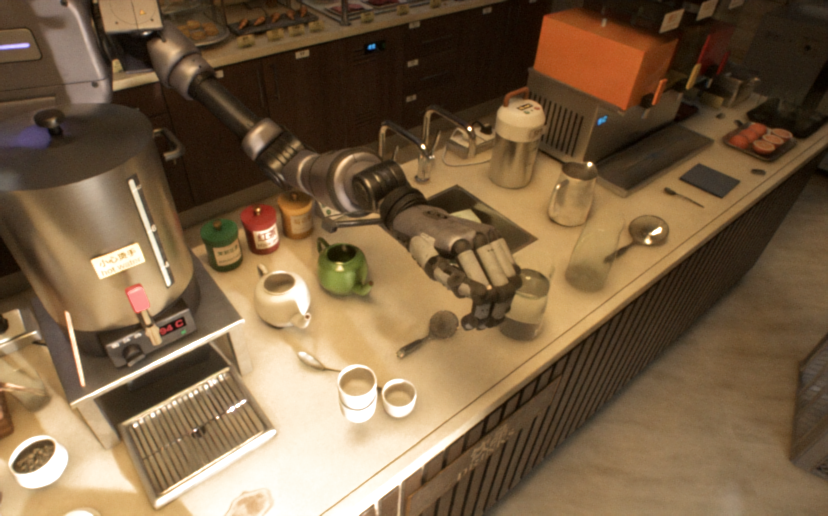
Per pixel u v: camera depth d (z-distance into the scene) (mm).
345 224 920
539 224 1576
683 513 1836
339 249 1352
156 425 1034
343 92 3022
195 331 1004
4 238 786
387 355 1190
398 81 3242
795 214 3232
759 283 2747
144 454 988
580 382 1553
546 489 1884
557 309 1317
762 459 2001
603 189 1731
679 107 2185
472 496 1463
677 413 2140
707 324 2515
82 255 789
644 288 1413
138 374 935
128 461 981
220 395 1069
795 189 2190
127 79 2233
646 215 1561
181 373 1132
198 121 2558
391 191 945
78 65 1257
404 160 3524
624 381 2043
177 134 2525
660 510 1841
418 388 1127
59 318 888
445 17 3205
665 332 2027
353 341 1217
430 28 3176
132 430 1024
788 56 3381
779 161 1916
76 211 743
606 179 1734
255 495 943
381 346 1209
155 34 1301
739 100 2249
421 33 3153
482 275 788
